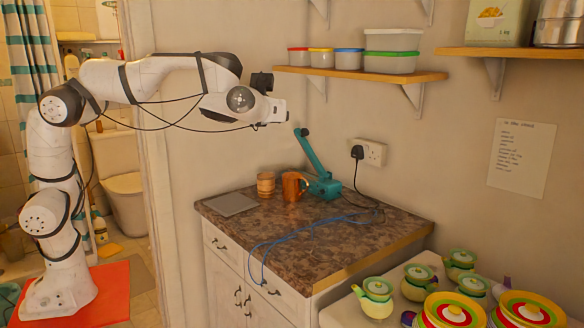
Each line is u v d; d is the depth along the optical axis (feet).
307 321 3.422
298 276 3.332
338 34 4.894
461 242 4.090
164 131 4.398
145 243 9.648
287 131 5.598
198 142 4.750
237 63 3.173
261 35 4.905
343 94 5.038
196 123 4.666
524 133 3.373
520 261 3.630
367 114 4.778
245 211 4.594
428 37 3.916
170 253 4.859
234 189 5.281
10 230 9.689
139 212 9.610
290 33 5.175
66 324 3.637
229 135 5.002
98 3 9.269
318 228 4.169
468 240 4.020
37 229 3.303
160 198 4.580
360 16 4.555
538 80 3.205
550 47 2.620
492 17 3.060
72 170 3.594
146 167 4.470
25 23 6.658
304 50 4.760
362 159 4.836
